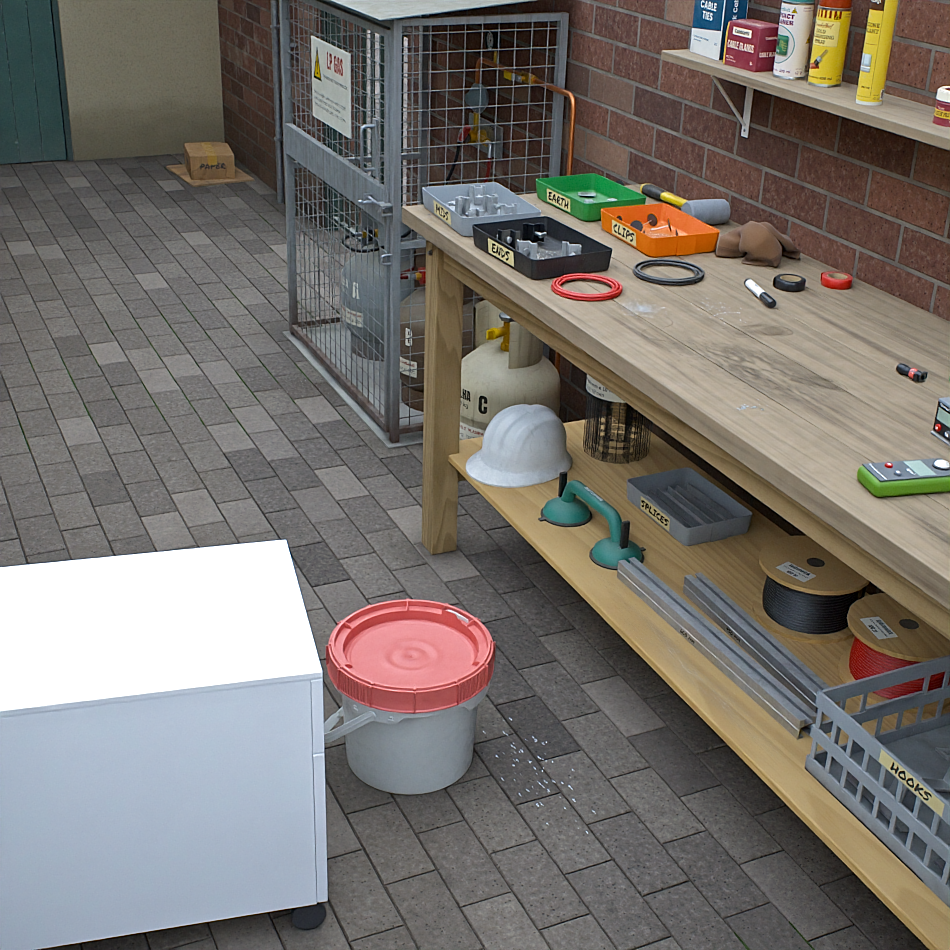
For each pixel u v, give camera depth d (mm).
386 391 3986
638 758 2743
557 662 3042
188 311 5033
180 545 3464
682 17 3243
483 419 3721
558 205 3159
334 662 2551
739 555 2939
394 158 3659
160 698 2004
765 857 2494
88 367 4513
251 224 6077
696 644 2604
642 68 3438
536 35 3920
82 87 6885
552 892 2398
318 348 4588
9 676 2020
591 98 3693
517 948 2278
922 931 1964
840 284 2686
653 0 3343
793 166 2953
